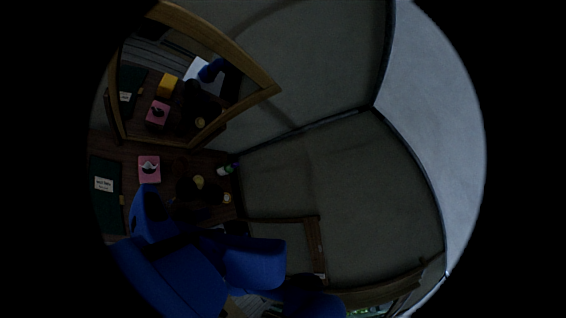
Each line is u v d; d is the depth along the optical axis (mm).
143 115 147
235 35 165
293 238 778
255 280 69
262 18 134
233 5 75
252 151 980
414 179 438
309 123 806
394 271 328
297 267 733
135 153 216
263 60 270
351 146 678
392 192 516
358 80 393
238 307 568
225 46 110
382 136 578
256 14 119
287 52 256
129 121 116
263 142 978
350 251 582
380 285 268
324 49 247
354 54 252
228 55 130
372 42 184
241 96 259
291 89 432
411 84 210
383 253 444
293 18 144
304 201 776
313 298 123
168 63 85
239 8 89
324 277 530
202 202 519
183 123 284
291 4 100
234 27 140
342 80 401
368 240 534
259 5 94
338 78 389
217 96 232
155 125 218
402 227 423
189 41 73
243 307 619
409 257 294
